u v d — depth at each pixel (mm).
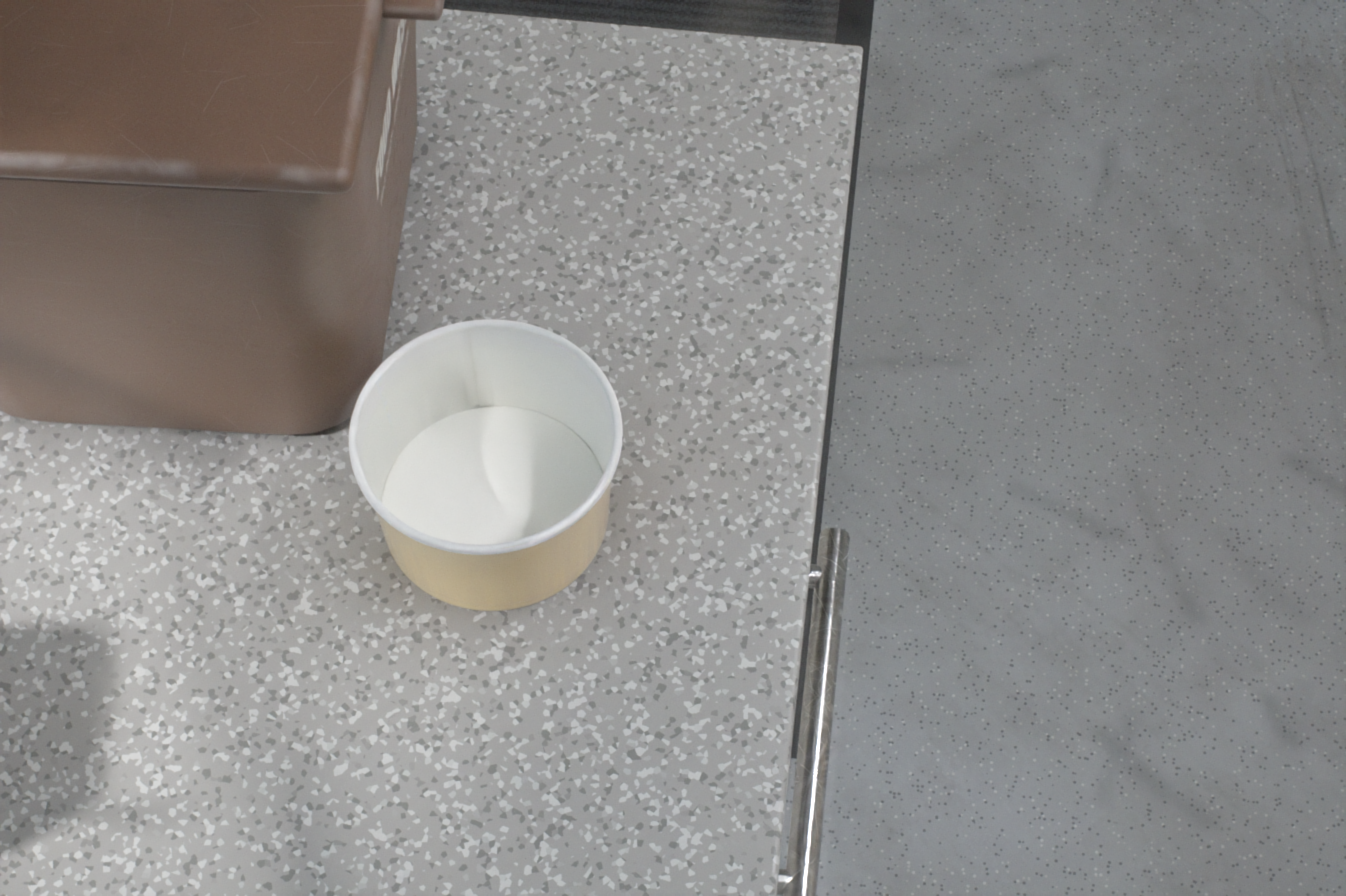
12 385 864
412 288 923
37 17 760
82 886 804
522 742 829
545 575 840
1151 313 2014
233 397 861
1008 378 1982
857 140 2104
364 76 750
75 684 841
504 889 803
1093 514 1918
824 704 955
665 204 943
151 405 871
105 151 734
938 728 1826
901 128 2111
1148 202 2071
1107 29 2166
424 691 839
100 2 763
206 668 844
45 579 861
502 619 853
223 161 732
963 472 1937
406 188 934
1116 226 2058
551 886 803
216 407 869
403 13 769
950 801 1796
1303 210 2066
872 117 2117
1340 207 2068
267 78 748
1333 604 1878
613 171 951
